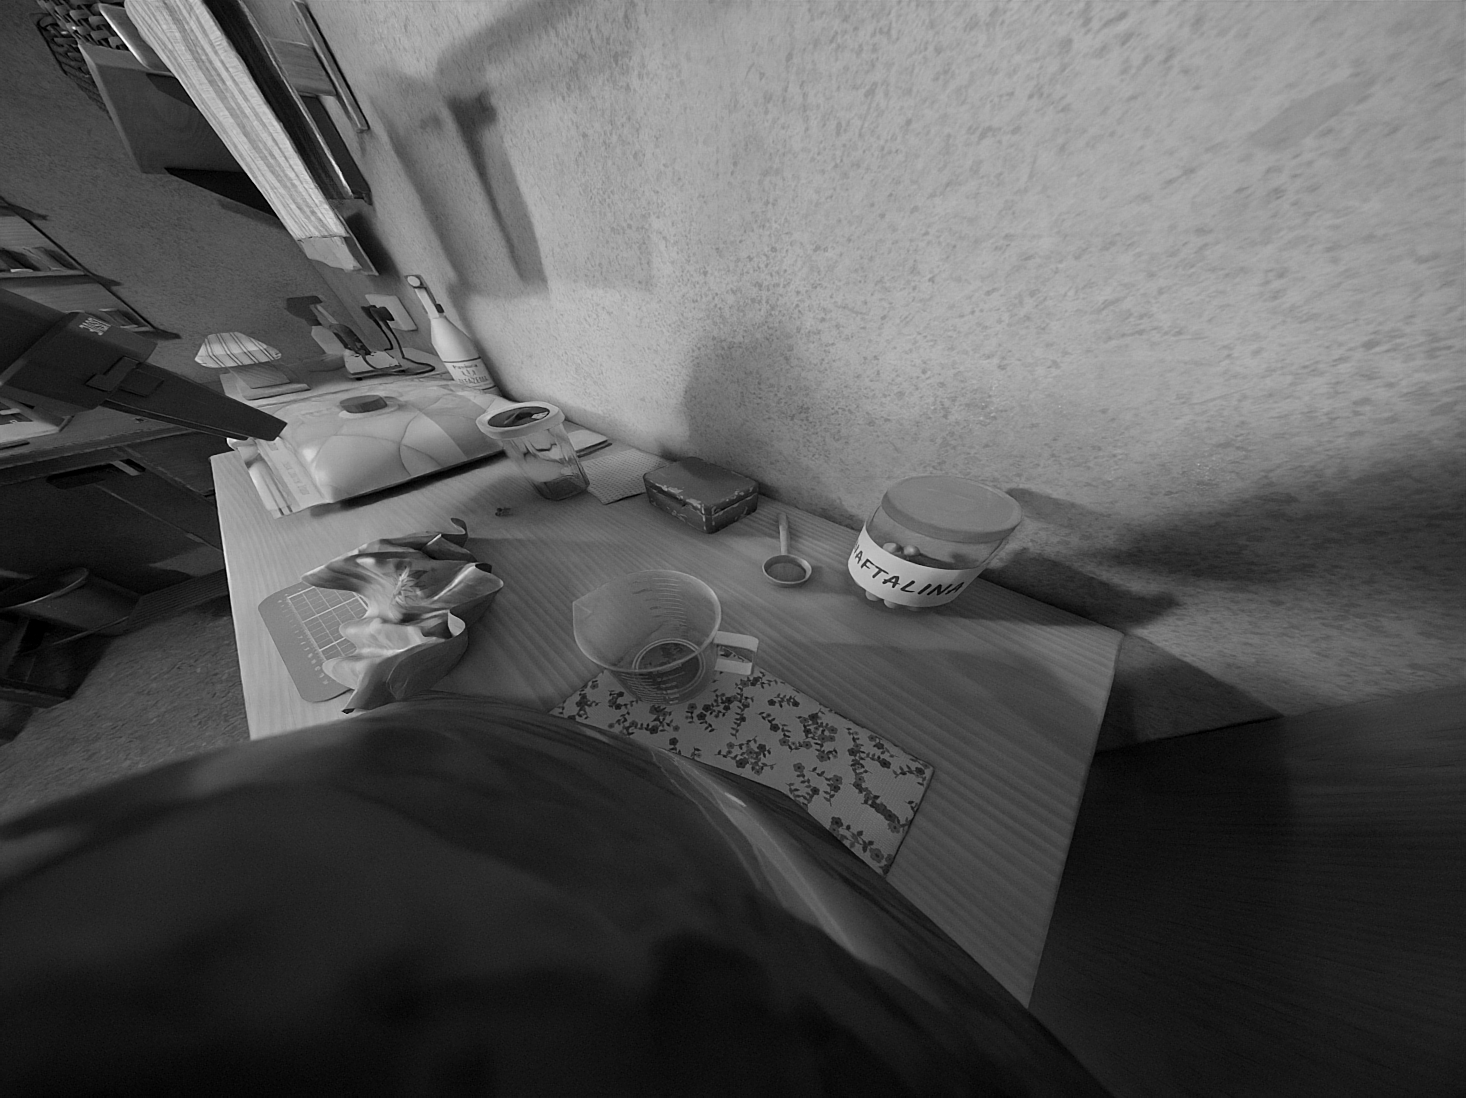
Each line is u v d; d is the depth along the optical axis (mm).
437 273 646
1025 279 197
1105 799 323
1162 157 150
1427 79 114
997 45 158
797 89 206
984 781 203
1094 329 192
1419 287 135
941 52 168
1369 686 213
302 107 301
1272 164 137
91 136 864
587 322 463
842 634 283
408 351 1002
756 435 400
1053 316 199
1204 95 137
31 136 823
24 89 794
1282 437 176
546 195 372
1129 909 243
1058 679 248
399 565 287
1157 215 159
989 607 299
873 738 221
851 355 281
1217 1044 170
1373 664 206
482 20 297
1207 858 226
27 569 1147
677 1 214
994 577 325
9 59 771
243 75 275
